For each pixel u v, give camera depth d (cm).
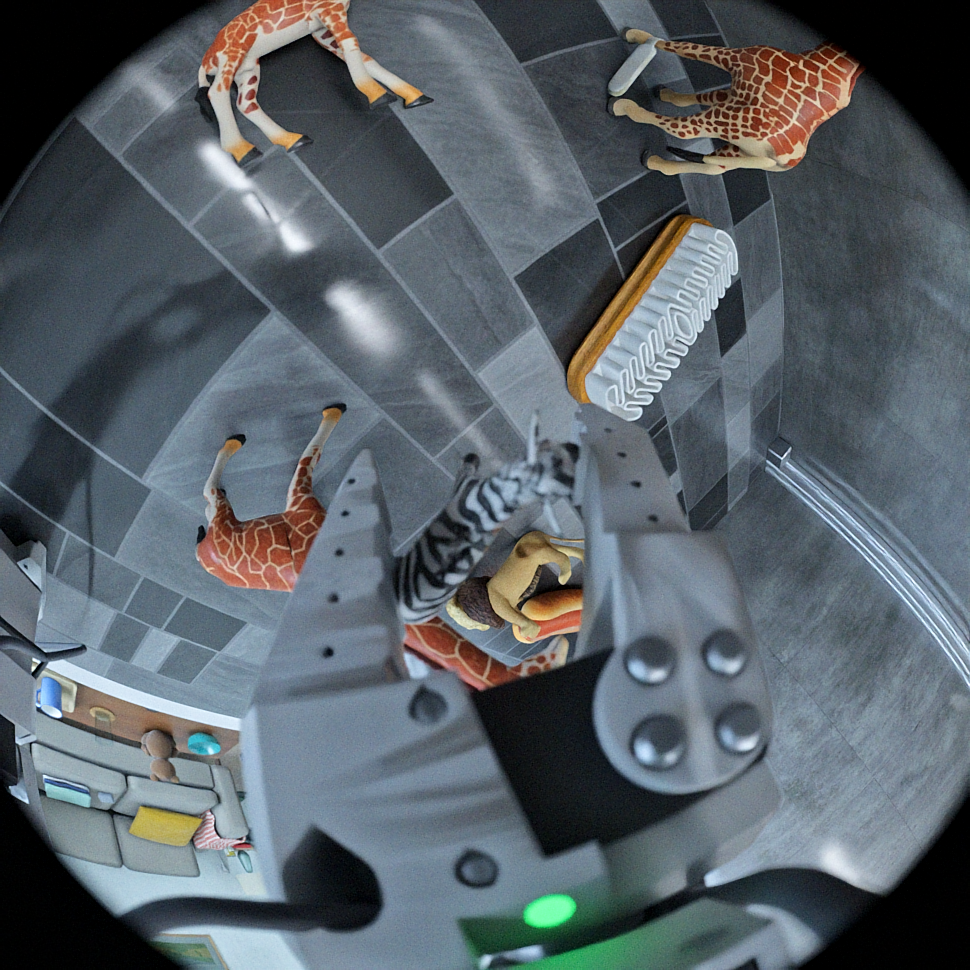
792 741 35.2
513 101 12.9
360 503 8.1
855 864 19.0
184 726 97.3
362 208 13.8
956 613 25.1
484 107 12.7
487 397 22.9
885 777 24.2
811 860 23.9
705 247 18.8
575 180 16.8
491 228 16.9
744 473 49.3
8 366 7.8
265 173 10.9
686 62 12.9
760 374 36.8
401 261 16.1
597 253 20.2
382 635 5.8
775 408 43.6
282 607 24.6
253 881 152.9
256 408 16.8
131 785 108.7
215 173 9.8
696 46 8.5
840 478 40.7
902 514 31.3
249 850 180.0
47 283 7.6
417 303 17.7
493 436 24.8
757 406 40.4
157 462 15.3
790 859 25.8
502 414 24.2
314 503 14.4
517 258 18.5
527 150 14.9
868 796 24.4
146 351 12.4
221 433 16.5
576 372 23.4
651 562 5.4
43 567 12.6
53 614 14.7
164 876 111.7
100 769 97.6
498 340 21.0
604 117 14.7
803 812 29.0
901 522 32.1
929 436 22.2
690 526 49.1
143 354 12.4
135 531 16.3
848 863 19.9
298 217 12.8
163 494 16.3
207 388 15.0
